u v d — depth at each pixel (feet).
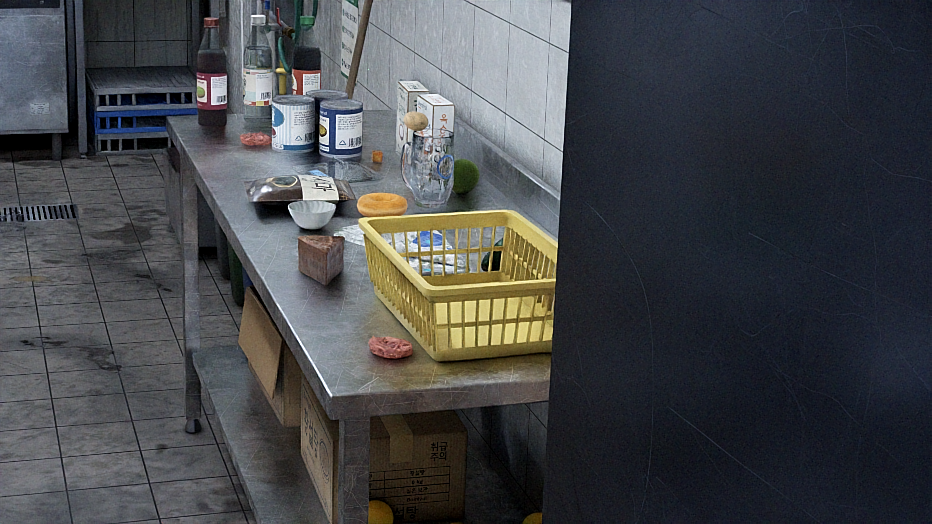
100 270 18.250
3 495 12.733
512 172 11.116
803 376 1.726
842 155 1.624
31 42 22.213
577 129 2.324
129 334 16.313
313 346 8.320
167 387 15.009
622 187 2.176
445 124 11.527
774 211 1.768
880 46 1.545
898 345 1.544
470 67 12.334
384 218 9.110
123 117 24.352
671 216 2.029
